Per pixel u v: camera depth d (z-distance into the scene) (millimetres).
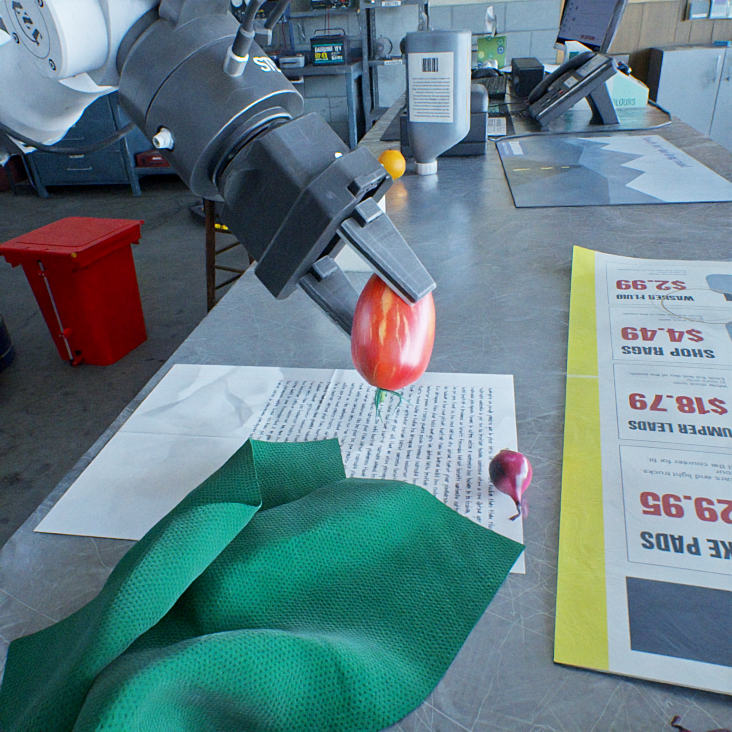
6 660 315
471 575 343
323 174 334
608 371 513
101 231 2599
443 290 685
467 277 713
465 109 1061
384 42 4738
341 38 4509
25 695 292
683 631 302
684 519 364
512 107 1759
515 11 4821
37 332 3053
